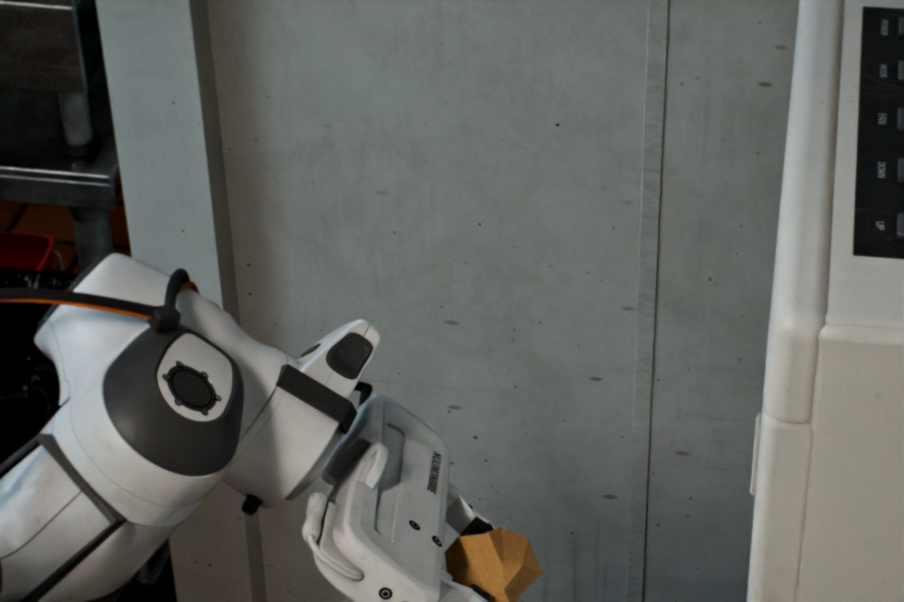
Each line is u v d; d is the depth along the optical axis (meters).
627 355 2.477
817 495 0.965
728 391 2.489
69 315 1.230
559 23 2.236
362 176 2.377
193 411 1.184
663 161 2.318
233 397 1.210
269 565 2.741
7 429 2.204
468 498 2.635
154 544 1.223
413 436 1.402
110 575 1.225
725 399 2.497
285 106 2.336
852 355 0.917
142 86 2.274
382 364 2.528
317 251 2.444
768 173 2.311
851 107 1.073
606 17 2.225
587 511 2.624
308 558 2.726
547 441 2.566
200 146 2.309
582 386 2.511
